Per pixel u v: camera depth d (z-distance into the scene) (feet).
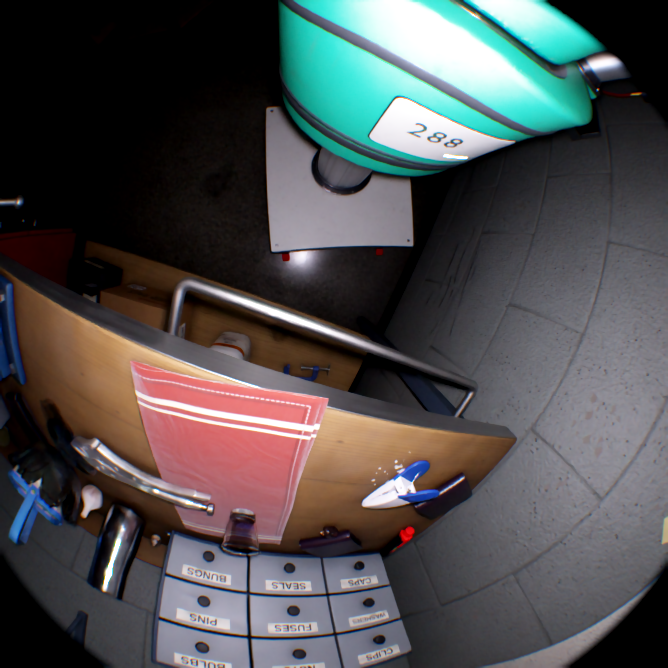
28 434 0.372
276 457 0.653
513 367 1.330
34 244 0.769
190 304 2.429
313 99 0.473
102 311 0.472
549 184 1.088
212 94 1.759
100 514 0.779
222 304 2.607
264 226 2.908
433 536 1.306
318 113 0.544
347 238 2.203
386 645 0.463
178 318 0.748
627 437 0.393
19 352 0.295
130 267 2.135
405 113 0.392
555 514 0.603
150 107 1.490
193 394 0.525
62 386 0.426
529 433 1.037
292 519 0.857
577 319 0.893
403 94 0.319
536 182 1.232
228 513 0.773
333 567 1.038
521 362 1.274
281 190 1.903
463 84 0.210
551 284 1.126
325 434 0.659
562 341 0.986
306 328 0.843
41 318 0.322
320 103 0.480
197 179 2.402
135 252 2.571
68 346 0.393
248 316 2.726
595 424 0.621
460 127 0.377
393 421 0.704
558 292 1.062
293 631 0.509
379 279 3.491
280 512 0.798
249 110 2.075
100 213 2.072
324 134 0.665
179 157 2.160
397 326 3.169
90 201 1.885
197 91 1.642
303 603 0.720
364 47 0.190
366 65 0.251
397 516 1.018
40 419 0.429
